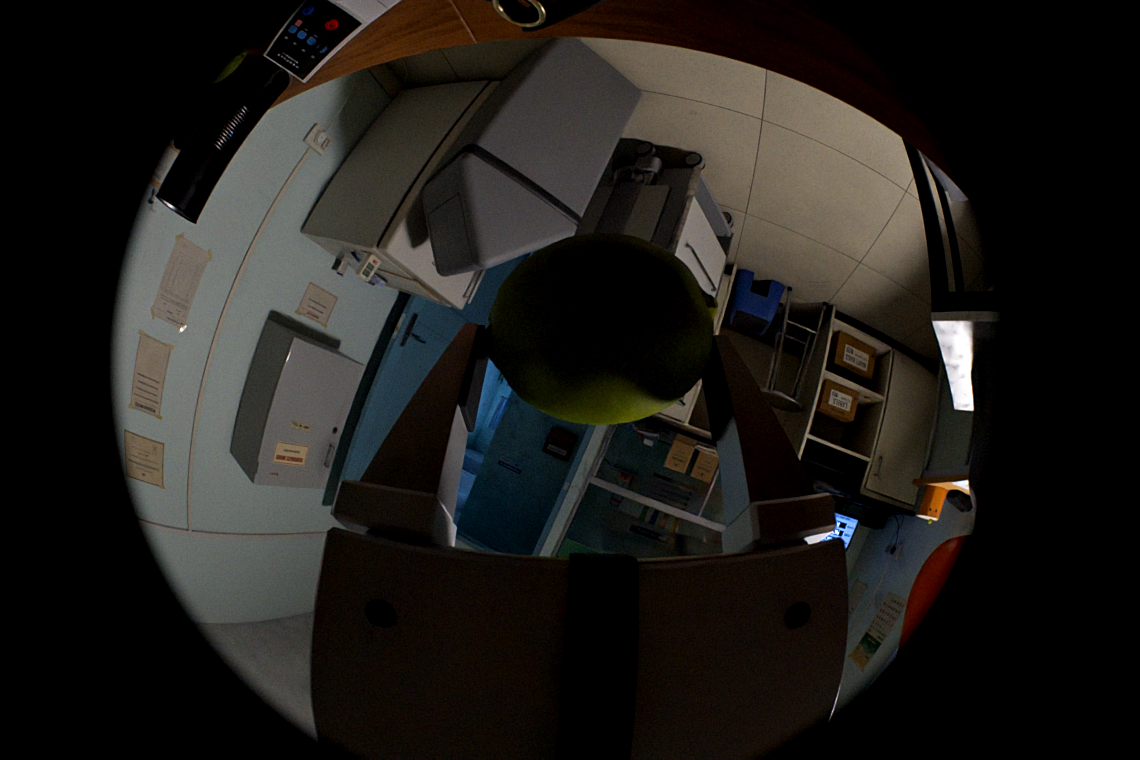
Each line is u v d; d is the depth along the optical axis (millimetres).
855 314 1771
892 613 1023
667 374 106
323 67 257
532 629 61
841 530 1855
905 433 1515
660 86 1074
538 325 108
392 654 55
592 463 2552
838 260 1466
